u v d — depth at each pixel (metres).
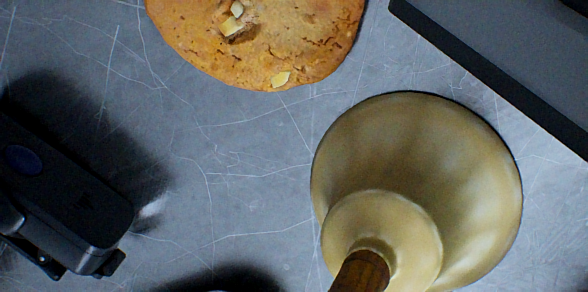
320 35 0.532
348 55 0.542
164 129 0.575
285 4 0.533
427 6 0.108
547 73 0.092
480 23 0.101
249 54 0.541
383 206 0.496
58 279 0.578
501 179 0.530
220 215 0.580
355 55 0.541
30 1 0.575
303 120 0.556
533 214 0.540
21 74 0.587
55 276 0.576
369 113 0.538
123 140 0.582
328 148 0.547
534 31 0.094
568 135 0.089
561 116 0.090
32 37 0.580
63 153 0.593
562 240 0.540
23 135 0.583
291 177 0.565
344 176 0.525
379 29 0.535
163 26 0.549
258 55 0.541
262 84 0.545
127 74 0.572
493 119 0.533
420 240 0.495
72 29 0.573
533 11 0.094
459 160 0.523
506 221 0.535
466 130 0.528
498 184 0.530
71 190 0.573
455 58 0.103
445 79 0.533
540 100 0.092
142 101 0.574
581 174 0.529
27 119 0.593
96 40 0.571
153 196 0.587
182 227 0.587
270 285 0.584
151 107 0.574
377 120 0.535
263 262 0.581
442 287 0.551
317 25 0.532
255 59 0.541
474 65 0.101
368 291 0.465
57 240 0.557
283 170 0.565
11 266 0.620
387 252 0.488
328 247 0.507
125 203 0.588
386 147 0.524
